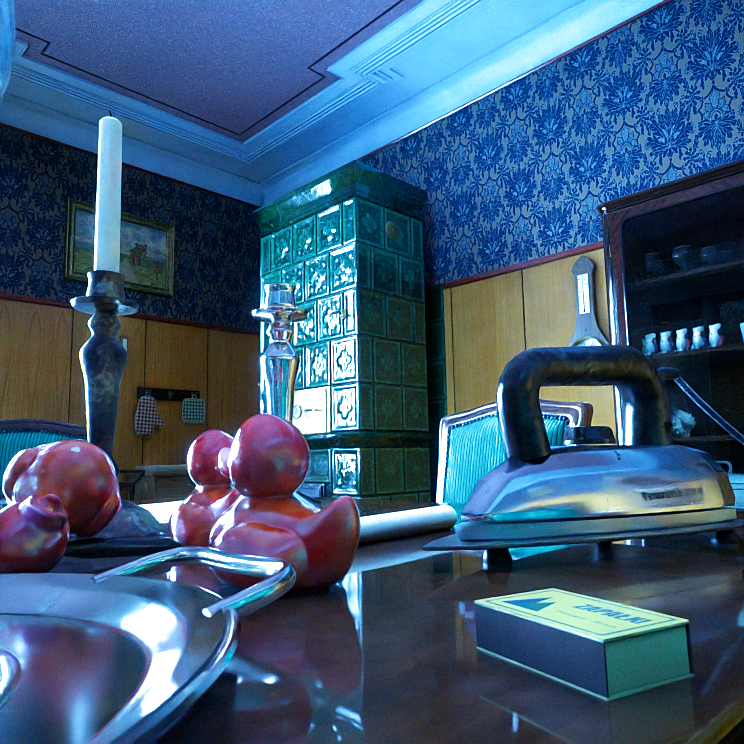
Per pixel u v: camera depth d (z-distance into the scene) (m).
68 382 3.964
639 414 0.481
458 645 0.213
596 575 0.332
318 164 4.675
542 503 0.373
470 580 0.324
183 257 4.639
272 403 0.590
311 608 0.270
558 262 3.199
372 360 3.301
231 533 0.300
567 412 1.300
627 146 3.009
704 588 0.298
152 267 4.455
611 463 0.407
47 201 4.011
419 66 3.612
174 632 0.201
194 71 3.637
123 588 0.256
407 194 3.615
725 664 0.192
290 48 3.448
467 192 3.677
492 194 3.548
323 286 3.478
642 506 0.398
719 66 2.747
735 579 0.318
